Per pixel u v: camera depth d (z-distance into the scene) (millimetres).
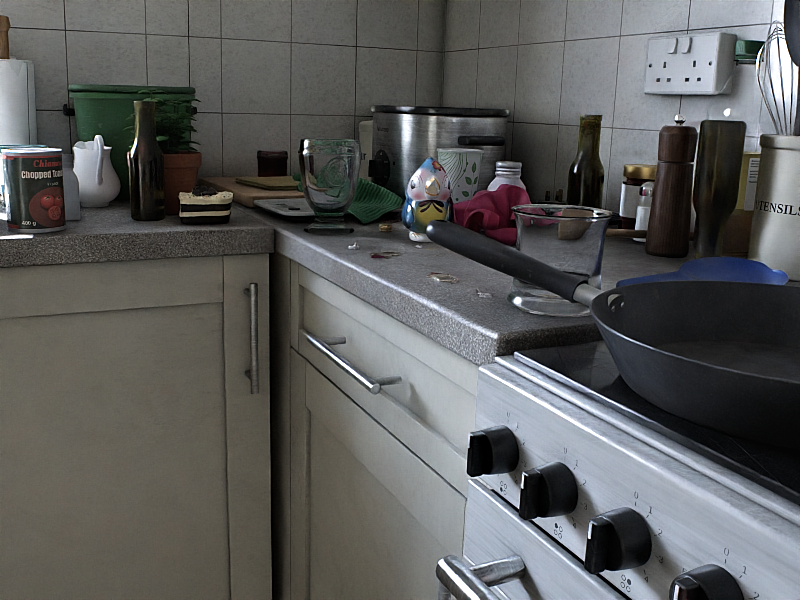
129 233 1079
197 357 1190
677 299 668
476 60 1735
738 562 411
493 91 1684
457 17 1793
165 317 1156
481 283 832
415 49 1834
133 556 1216
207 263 1157
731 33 1120
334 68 1762
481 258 684
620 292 639
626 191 1163
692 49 1144
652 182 1097
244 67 1677
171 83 1622
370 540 1004
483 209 1055
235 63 1667
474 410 746
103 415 1148
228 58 1659
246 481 1261
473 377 728
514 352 636
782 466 437
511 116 1632
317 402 1124
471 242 690
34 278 1059
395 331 873
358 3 1751
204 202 1156
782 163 882
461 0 1772
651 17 1257
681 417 497
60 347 1101
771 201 899
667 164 1001
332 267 970
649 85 1228
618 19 1326
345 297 998
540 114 1542
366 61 1790
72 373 1116
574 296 639
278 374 1286
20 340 1076
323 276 1002
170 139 1286
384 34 1793
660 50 1201
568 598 542
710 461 458
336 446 1090
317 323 1123
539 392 579
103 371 1134
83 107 1362
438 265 920
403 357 877
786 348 647
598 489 511
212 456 1236
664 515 458
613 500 499
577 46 1427
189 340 1179
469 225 1062
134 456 1182
